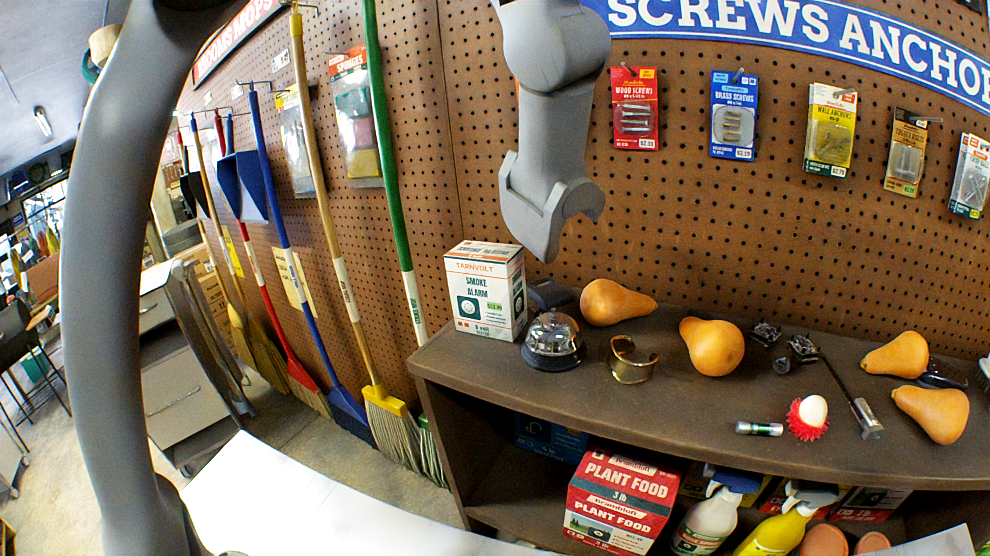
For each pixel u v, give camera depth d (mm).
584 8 227
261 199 883
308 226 948
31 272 1282
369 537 248
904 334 276
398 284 847
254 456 320
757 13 281
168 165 5338
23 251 1376
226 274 1616
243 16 692
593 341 469
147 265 1389
